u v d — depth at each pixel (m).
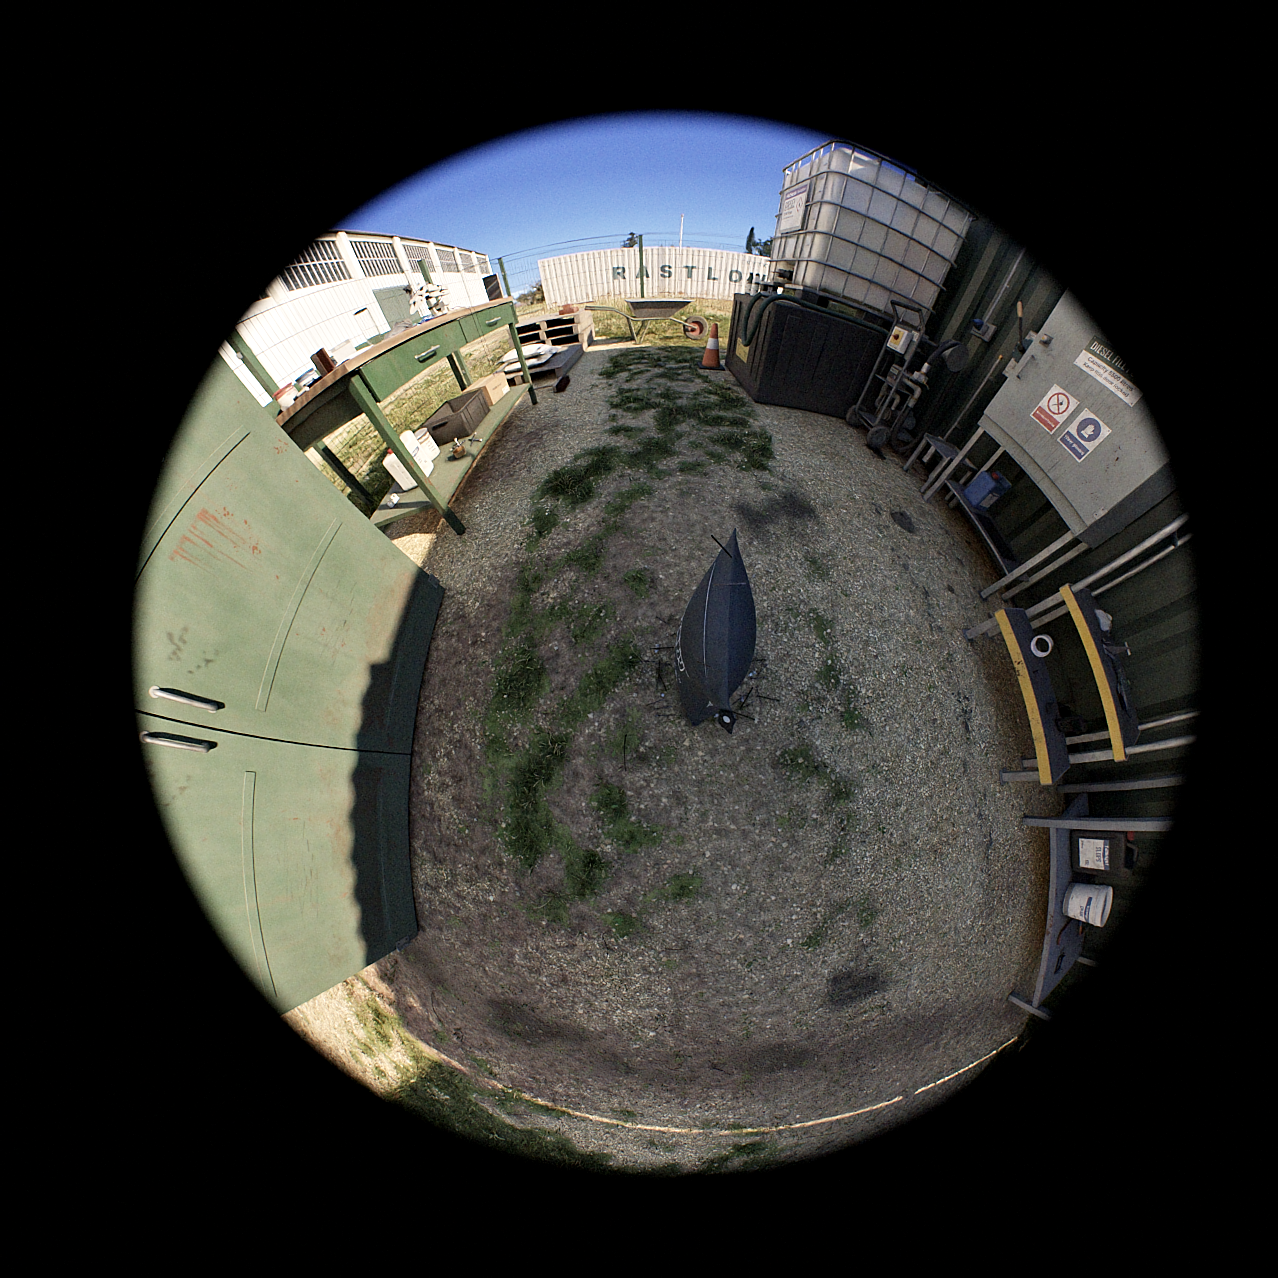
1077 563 0.565
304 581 0.362
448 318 0.559
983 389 0.782
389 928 0.377
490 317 0.816
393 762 0.628
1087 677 0.550
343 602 0.492
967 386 0.871
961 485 1.121
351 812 0.426
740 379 1.814
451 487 0.964
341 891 0.299
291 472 0.265
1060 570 0.672
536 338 2.290
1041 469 0.509
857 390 1.420
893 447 1.424
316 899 0.224
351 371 0.321
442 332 0.578
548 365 1.884
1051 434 0.392
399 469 0.859
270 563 0.264
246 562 0.205
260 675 0.249
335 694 0.456
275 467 0.220
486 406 1.252
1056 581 0.711
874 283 0.703
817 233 0.528
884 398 1.331
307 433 0.398
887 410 1.331
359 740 0.515
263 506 0.219
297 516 0.314
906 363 0.899
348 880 0.334
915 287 0.618
